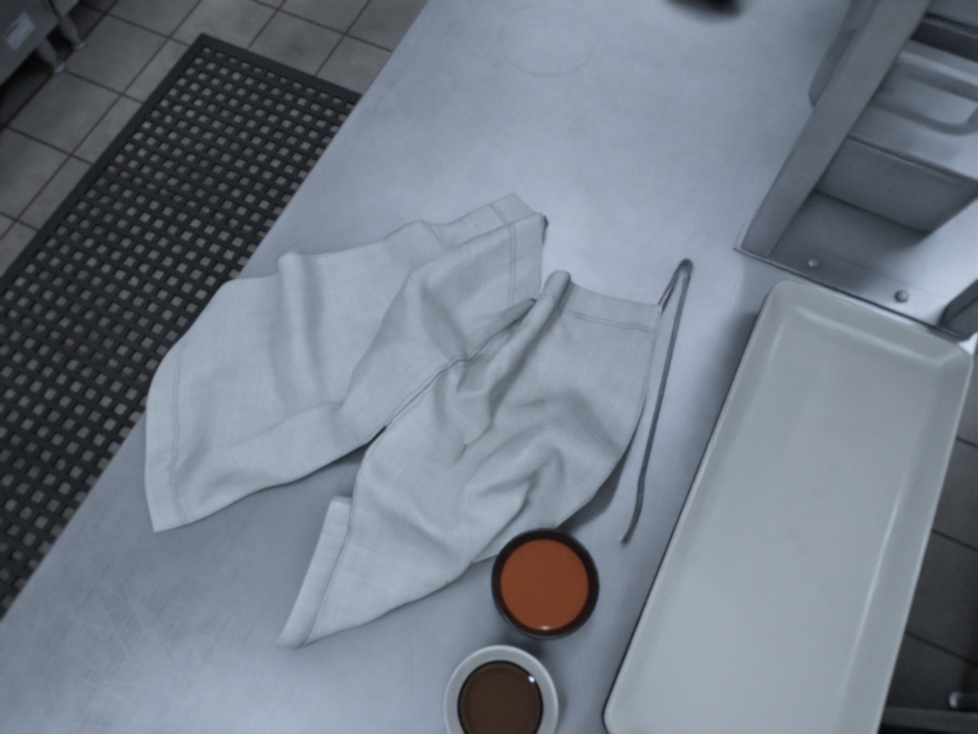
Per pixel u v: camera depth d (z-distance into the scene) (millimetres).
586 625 534
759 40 736
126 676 526
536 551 537
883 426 562
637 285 636
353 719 513
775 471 550
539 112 707
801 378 578
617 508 565
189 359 611
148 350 1577
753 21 745
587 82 719
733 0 756
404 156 690
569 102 711
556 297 588
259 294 635
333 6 1950
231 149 1771
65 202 1727
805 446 557
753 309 625
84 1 1971
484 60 732
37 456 1496
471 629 534
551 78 722
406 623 536
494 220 660
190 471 563
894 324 575
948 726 972
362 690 520
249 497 572
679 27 744
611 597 540
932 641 1346
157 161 1763
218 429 573
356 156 691
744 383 565
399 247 638
